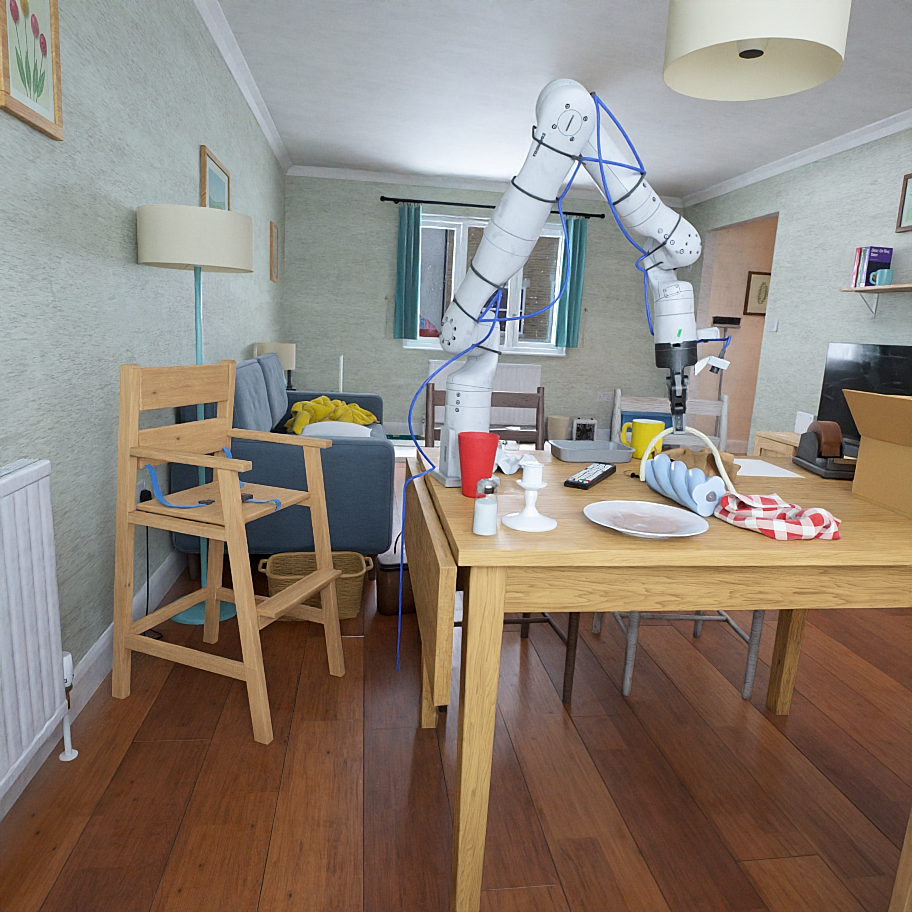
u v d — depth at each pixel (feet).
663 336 3.972
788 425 15.705
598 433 22.197
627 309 21.549
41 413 5.052
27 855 4.210
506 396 7.135
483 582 3.279
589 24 9.470
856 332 13.568
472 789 3.504
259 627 5.435
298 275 19.978
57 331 5.280
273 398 11.600
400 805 4.859
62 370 5.389
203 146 9.581
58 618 4.816
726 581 3.501
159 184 7.762
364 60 11.222
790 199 15.797
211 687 6.273
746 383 20.860
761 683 6.881
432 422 6.922
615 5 8.873
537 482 3.476
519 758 5.472
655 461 4.366
